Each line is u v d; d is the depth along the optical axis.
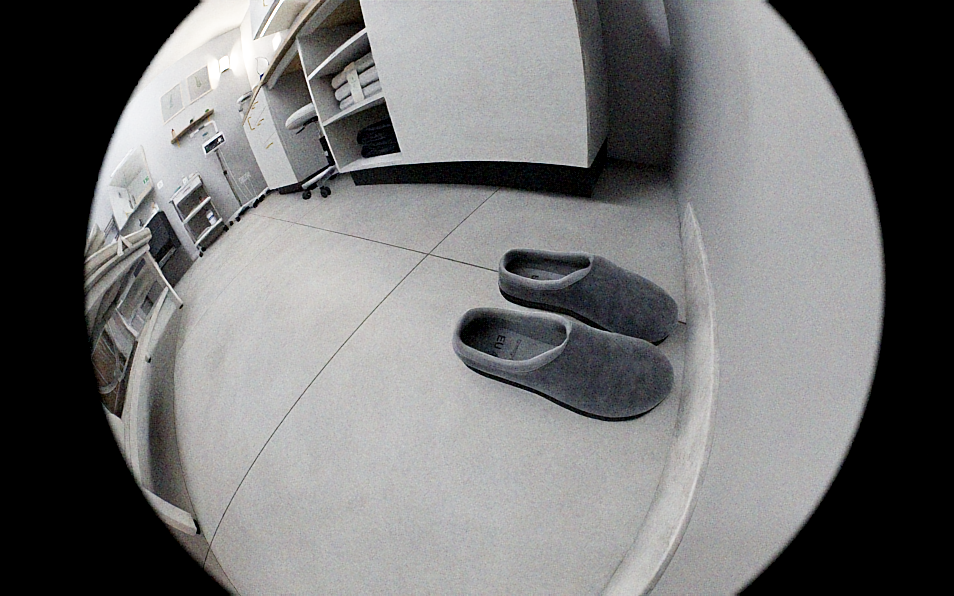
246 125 1.123
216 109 1.147
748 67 0.068
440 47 0.388
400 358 0.339
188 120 0.835
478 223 0.561
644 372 0.211
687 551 0.053
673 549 0.066
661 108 0.548
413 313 0.398
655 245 0.414
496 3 0.267
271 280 0.591
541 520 0.167
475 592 0.109
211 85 0.866
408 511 0.187
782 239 0.088
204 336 0.471
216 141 1.226
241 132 1.638
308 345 0.382
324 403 0.295
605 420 0.227
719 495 0.070
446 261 0.480
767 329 0.099
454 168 0.722
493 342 0.320
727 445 0.096
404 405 0.286
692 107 0.311
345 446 0.247
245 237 1.118
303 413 0.283
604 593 0.076
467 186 0.737
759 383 0.090
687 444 0.149
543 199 0.598
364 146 0.901
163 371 0.370
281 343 0.395
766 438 0.057
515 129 0.478
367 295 0.451
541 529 0.160
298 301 0.483
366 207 0.792
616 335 0.248
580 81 0.337
